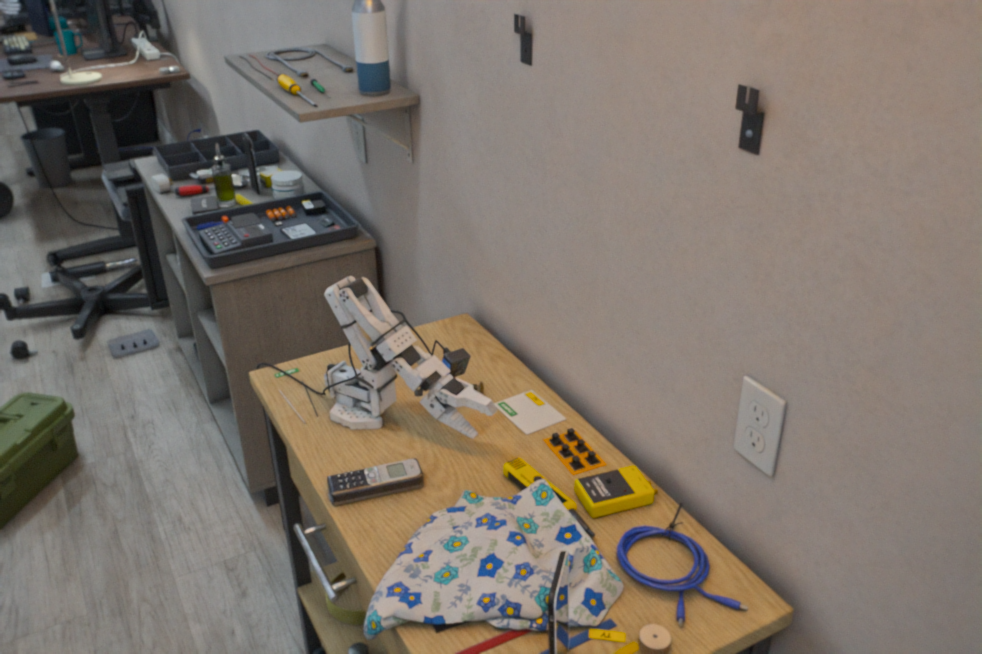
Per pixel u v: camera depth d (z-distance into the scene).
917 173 0.834
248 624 2.075
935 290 0.848
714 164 1.077
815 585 1.106
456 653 1.068
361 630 1.749
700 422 1.233
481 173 1.643
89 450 2.666
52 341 3.236
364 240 2.207
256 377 1.611
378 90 1.791
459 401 1.340
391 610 1.097
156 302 3.062
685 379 1.239
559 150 1.382
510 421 1.480
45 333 3.288
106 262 3.816
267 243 2.126
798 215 0.978
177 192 2.468
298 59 2.079
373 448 1.422
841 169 0.911
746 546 1.211
